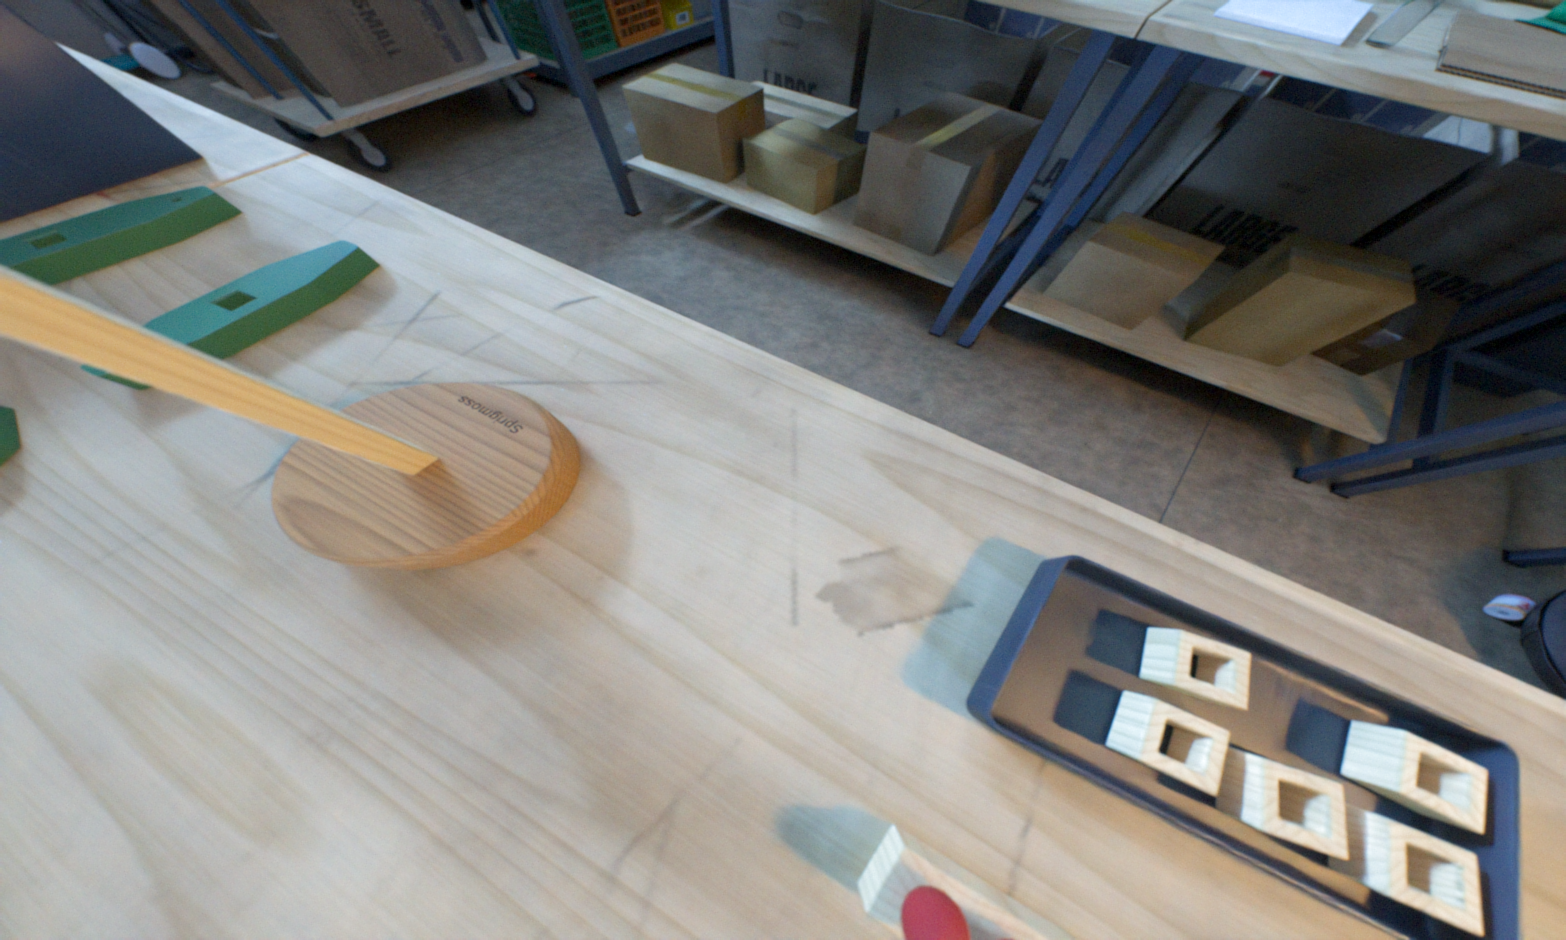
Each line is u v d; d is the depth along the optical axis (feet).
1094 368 4.145
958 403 3.873
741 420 0.785
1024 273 3.921
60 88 0.890
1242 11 1.853
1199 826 0.519
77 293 0.855
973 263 3.357
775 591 0.644
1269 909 0.500
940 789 0.539
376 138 5.426
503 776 0.526
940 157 3.133
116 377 0.723
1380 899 0.501
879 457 0.761
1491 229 3.170
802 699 0.579
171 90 5.739
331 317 0.856
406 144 5.394
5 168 0.902
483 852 0.493
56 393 0.748
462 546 0.586
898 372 4.012
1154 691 0.594
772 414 0.794
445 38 4.754
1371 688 0.558
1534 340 3.722
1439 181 3.092
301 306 0.839
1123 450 3.715
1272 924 0.494
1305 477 3.602
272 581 0.619
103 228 0.872
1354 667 0.630
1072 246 4.047
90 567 0.617
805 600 0.640
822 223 4.041
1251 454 3.755
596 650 0.596
